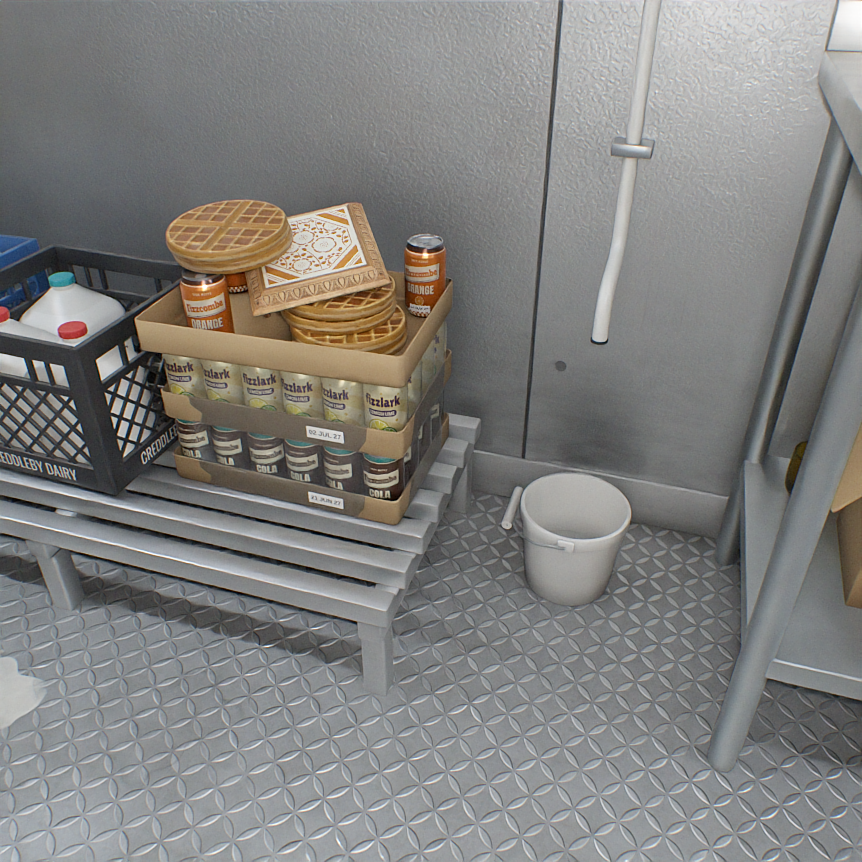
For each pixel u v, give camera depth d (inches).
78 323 49.36
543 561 52.79
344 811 42.19
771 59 42.95
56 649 51.17
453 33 47.13
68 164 60.44
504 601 54.84
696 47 43.72
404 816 41.98
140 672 49.69
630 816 42.04
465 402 61.10
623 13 43.91
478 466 63.61
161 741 45.64
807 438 54.12
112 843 40.71
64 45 55.22
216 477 51.82
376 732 46.19
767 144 45.22
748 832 41.35
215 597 55.03
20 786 43.30
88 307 55.73
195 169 57.33
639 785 43.51
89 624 52.94
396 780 43.69
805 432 53.93
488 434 62.06
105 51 54.53
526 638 52.11
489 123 49.29
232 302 52.26
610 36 44.70
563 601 54.27
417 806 42.44
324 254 46.28
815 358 50.99
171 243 43.87
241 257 43.19
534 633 52.47
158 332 45.74
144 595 55.16
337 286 45.13
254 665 50.18
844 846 40.76
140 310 49.58
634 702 48.00
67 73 56.32
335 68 50.36
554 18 45.07
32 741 45.60
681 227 49.14
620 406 57.18
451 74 48.41
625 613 53.98
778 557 35.63
